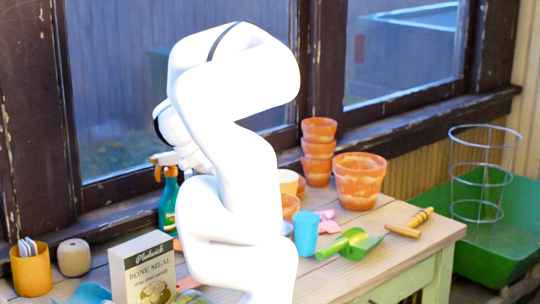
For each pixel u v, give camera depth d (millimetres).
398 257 1639
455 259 2407
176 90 845
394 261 1620
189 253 993
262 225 924
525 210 2806
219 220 930
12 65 1465
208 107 829
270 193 901
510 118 3136
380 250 1673
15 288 1468
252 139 860
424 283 1788
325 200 1970
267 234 939
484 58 2871
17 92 1488
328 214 1844
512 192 2860
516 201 2840
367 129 2426
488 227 2824
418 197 2654
